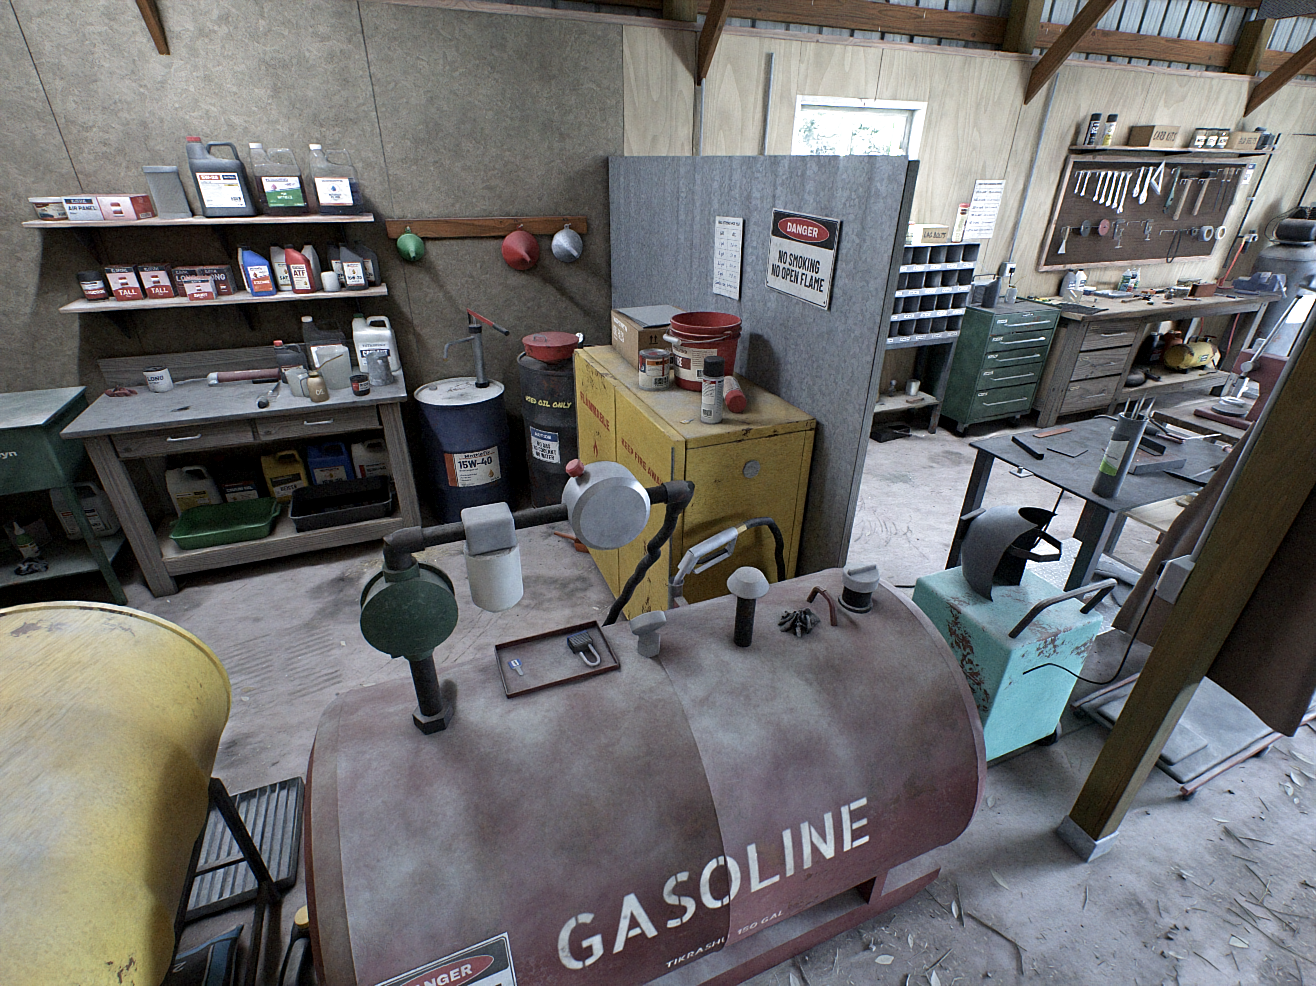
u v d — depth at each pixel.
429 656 1.129
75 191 2.647
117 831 1.006
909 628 1.494
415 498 3.216
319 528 3.121
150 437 2.642
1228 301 5.031
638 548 2.345
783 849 1.244
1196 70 4.909
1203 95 4.791
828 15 3.643
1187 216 5.280
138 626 1.327
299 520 3.056
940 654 1.461
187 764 1.216
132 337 2.939
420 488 3.800
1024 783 2.113
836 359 1.896
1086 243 4.974
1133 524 3.653
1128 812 2.023
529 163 3.250
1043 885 1.814
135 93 2.586
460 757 1.153
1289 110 5.221
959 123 4.100
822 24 3.652
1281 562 1.417
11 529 2.851
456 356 3.538
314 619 2.823
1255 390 5.786
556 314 3.648
